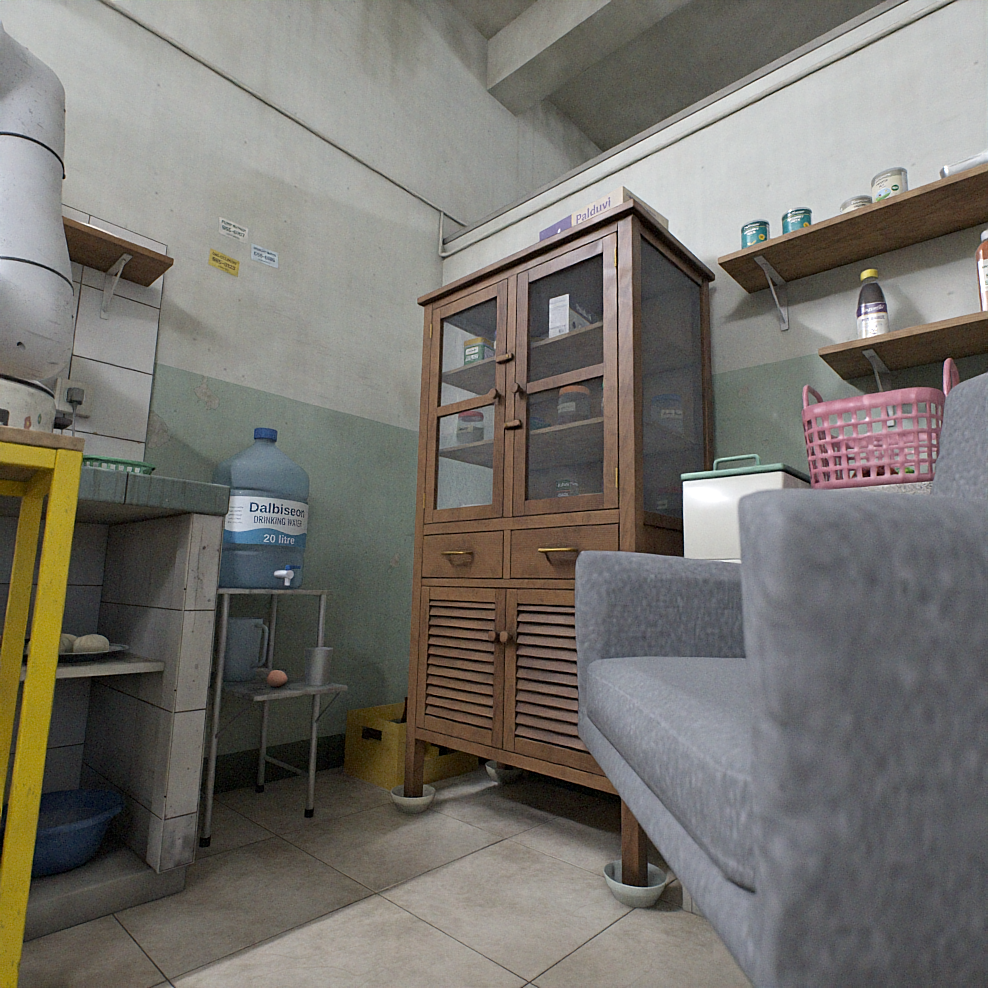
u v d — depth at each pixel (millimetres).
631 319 1408
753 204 1749
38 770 633
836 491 313
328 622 2123
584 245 1534
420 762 1736
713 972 1013
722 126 1846
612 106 3434
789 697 292
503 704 1526
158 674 1290
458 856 1426
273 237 2089
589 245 1519
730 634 828
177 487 1240
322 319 2206
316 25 2291
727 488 1273
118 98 1763
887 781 283
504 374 1664
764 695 300
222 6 2021
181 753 1224
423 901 1218
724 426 1727
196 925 1113
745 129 1794
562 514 1474
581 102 3411
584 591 843
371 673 2236
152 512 1318
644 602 830
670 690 530
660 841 456
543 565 1493
